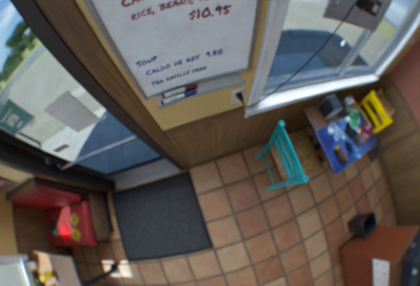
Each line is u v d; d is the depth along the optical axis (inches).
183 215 58.40
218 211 58.39
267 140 65.92
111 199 62.45
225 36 15.35
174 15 11.33
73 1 5.70
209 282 46.72
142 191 63.06
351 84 34.87
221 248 52.64
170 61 16.60
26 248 23.61
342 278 36.95
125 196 62.51
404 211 33.64
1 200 20.41
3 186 19.76
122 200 61.85
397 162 42.40
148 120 26.25
